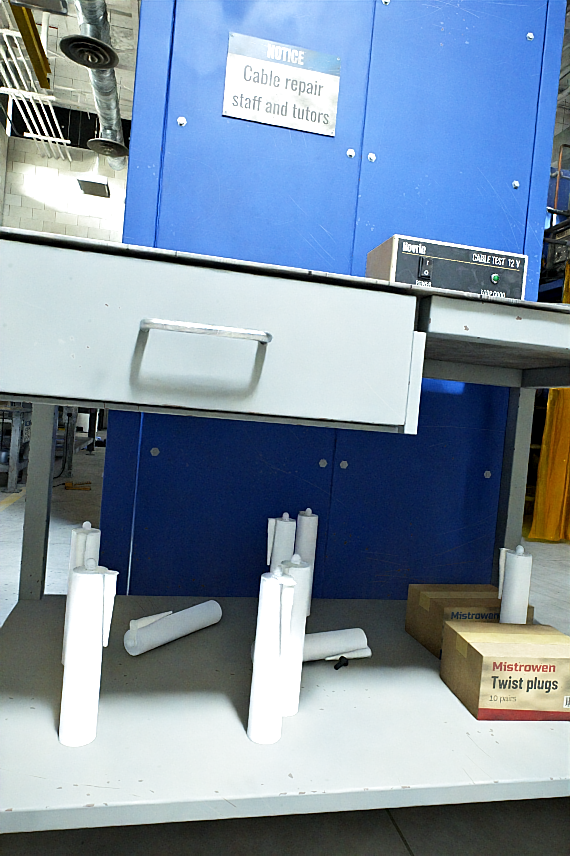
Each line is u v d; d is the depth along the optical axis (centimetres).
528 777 84.5
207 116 152.7
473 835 103.8
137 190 148.9
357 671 114.6
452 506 172.7
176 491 155.4
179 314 70.1
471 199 169.5
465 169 168.7
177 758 81.8
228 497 158.4
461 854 99.0
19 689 96.6
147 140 148.8
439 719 98.8
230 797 74.9
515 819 109.0
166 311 69.7
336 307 74.2
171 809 73.2
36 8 526.0
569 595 263.3
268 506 160.9
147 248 68.4
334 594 166.1
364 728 93.9
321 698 102.5
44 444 136.6
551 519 488.0
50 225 1136.9
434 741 91.9
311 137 158.7
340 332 74.4
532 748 92.3
